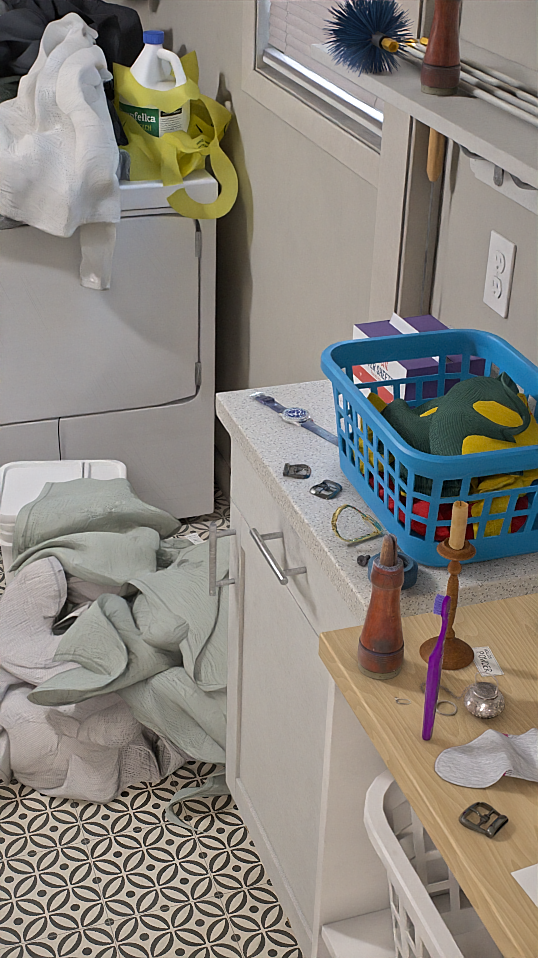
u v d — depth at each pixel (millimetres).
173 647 2477
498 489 1605
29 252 2891
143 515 2778
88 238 2835
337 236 2524
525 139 1444
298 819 2014
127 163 2879
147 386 3147
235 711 2261
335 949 1611
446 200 2065
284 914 2263
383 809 1448
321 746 1855
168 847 2393
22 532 2755
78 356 3049
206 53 3170
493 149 1418
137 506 2774
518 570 1594
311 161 2601
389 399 1931
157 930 2226
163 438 3232
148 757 2580
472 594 1567
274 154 2804
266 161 2860
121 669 2425
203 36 3175
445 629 1223
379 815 1437
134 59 3170
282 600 1910
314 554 1666
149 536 2747
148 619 2524
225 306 3313
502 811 1208
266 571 1968
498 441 1584
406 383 1818
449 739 1293
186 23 3296
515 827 1190
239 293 3183
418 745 1284
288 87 2684
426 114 1560
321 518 1688
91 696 2434
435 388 1898
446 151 2043
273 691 2048
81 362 3059
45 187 2742
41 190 2744
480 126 1490
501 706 1315
